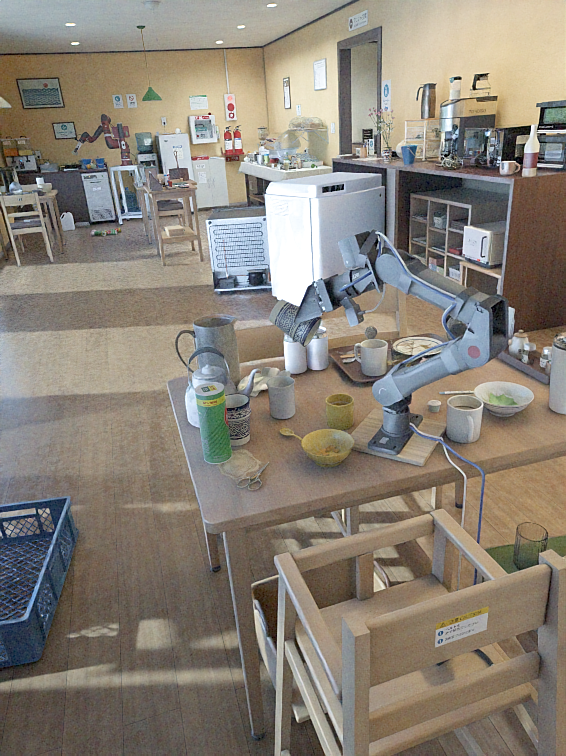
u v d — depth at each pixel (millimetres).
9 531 2316
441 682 1012
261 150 9490
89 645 1781
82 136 9094
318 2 6349
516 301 3805
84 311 5051
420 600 1178
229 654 1715
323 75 7551
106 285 5843
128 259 6928
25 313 5103
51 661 1739
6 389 3605
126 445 2874
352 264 1256
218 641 1760
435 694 876
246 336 1945
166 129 9900
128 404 3299
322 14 7132
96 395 3439
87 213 9487
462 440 1334
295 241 4532
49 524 2239
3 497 2534
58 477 2650
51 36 7497
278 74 9332
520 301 3814
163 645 1761
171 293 5416
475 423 1316
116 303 5221
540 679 950
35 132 9379
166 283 5770
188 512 2346
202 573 2025
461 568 1970
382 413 1474
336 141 7527
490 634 853
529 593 847
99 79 9357
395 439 1334
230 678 1643
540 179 3513
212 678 1647
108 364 3880
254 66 9929
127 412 3207
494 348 1109
